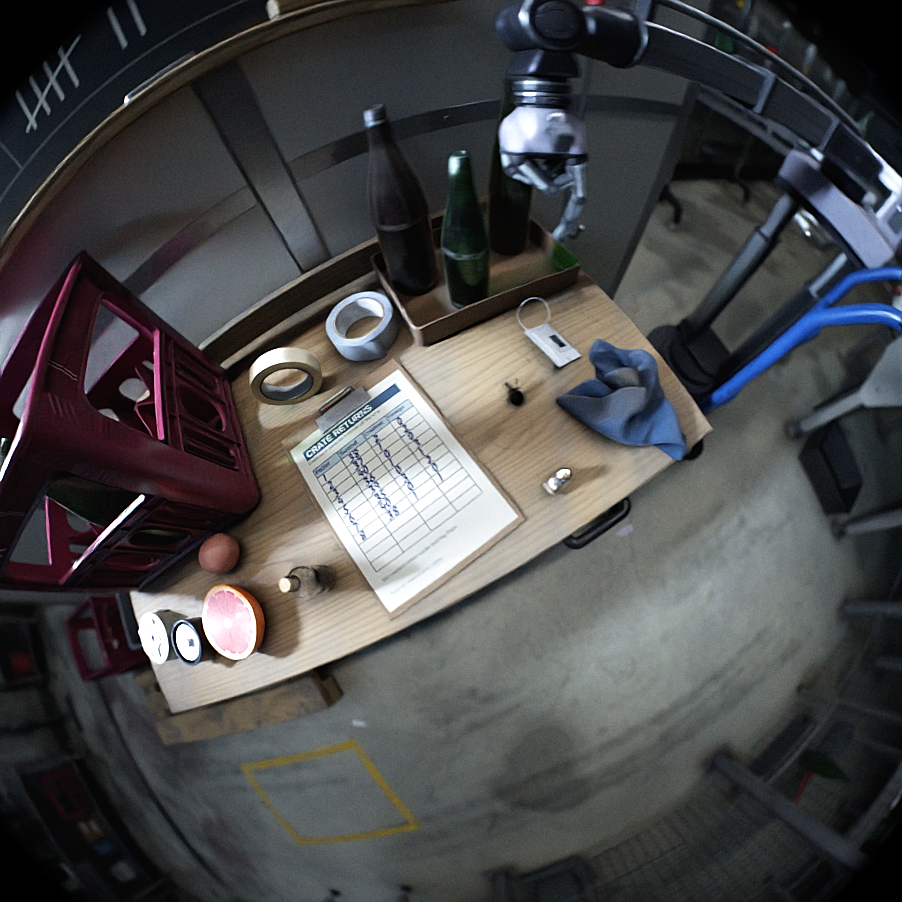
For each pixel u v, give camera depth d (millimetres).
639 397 372
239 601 373
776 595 979
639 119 402
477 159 434
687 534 1112
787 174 323
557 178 265
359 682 1078
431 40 204
